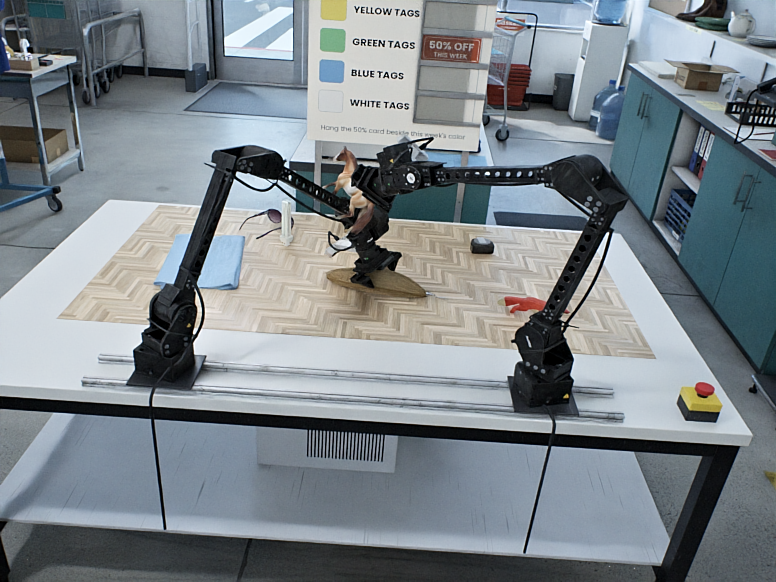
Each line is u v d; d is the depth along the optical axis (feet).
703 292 12.049
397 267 7.442
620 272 7.665
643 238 14.923
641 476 7.204
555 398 5.283
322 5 7.916
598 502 6.839
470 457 7.314
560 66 25.351
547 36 24.883
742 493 8.173
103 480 6.722
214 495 6.633
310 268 7.301
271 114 22.217
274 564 6.904
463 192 8.922
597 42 22.515
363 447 6.889
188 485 6.728
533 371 5.264
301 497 6.674
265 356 5.818
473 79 8.224
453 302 6.824
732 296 11.001
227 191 5.154
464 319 6.542
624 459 7.423
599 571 7.054
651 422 5.324
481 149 9.782
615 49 22.590
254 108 22.766
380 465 6.994
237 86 25.456
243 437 7.388
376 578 6.826
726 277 11.258
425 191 8.956
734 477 8.410
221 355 5.793
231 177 5.025
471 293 7.013
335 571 6.872
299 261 7.434
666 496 8.058
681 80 14.796
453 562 7.051
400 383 5.577
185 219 8.255
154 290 6.692
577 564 7.117
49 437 7.215
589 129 22.944
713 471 5.483
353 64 8.209
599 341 6.328
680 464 8.564
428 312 6.620
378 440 6.839
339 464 7.007
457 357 5.972
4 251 12.634
